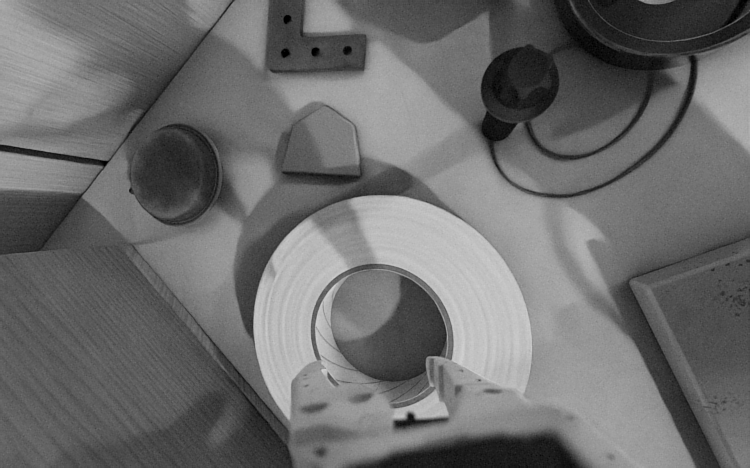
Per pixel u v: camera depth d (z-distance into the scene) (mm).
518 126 175
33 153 206
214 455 168
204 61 219
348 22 195
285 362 185
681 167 158
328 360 185
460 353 162
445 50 182
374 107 193
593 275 169
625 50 148
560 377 174
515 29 174
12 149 196
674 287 145
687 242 159
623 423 167
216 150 207
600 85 165
